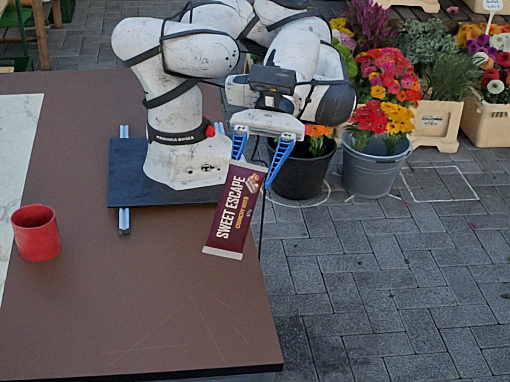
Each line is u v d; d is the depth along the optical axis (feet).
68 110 5.937
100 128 5.704
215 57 4.208
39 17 11.854
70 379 3.588
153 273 4.276
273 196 9.614
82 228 4.607
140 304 4.047
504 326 7.710
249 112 3.645
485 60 10.646
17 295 4.053
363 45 11.030
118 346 3.769
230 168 3.425
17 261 4.302
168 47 4.264
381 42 11.130
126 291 4.132
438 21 11.366
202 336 3.863
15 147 5.402
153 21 4.359
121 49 4.407
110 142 5.374
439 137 10.675
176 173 4.891
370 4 11.843
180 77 4.404
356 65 10.749
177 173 4.894
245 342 3.841
